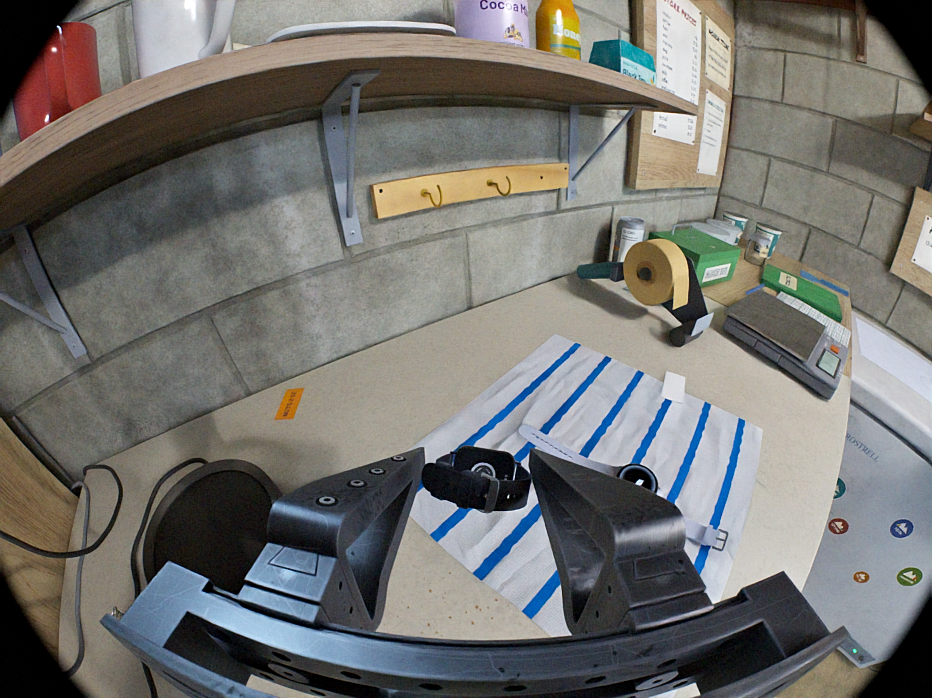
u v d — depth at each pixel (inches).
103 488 9.88
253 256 13.53
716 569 7.66
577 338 19.08
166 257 10.89
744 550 7.91
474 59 7.65
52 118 2.77
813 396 12.99
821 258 28.49
